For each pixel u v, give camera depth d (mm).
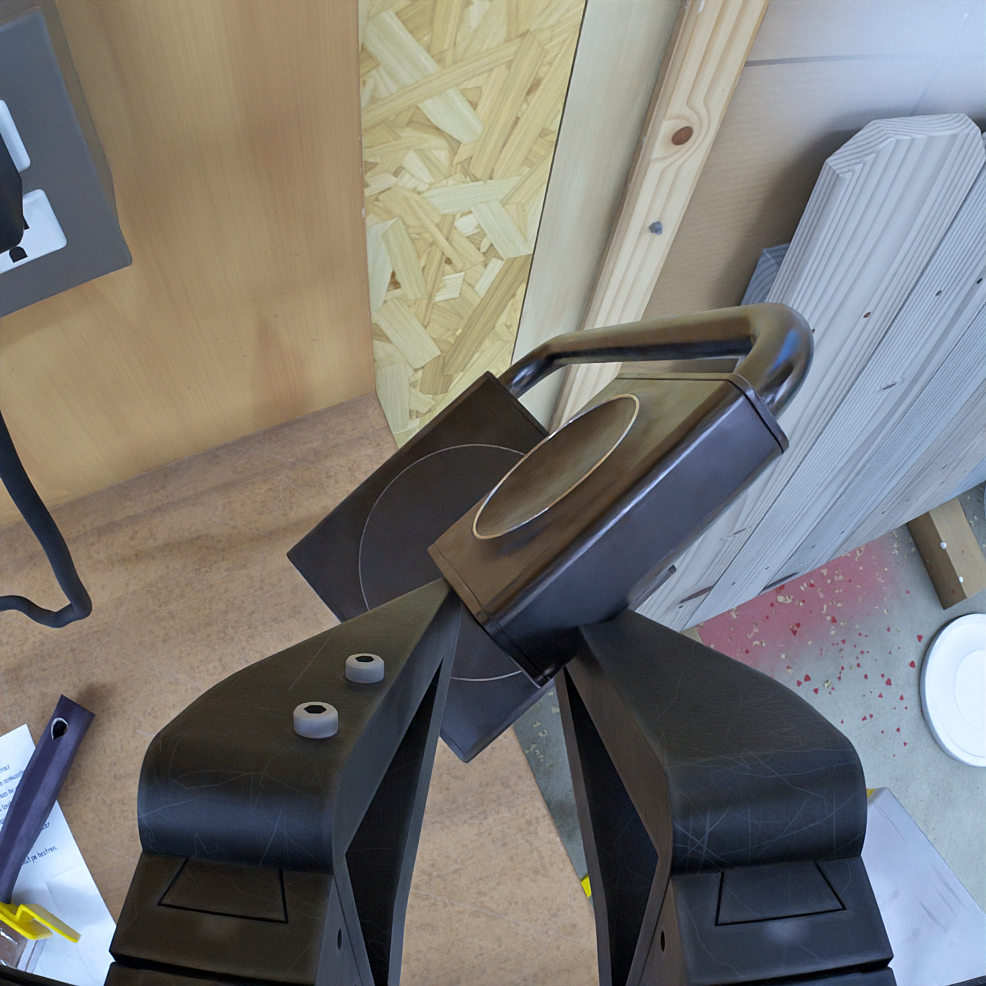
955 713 1394
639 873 100
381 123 339
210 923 62
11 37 159
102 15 210
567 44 335
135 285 337
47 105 186
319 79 281
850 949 60
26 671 428
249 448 497
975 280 640
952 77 441
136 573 460
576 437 145
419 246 434
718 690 88
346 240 377
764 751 73
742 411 115
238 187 314
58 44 190
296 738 76
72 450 425
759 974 58
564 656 114
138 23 221
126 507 474
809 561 1317
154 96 252
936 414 933
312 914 64
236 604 460
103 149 262
